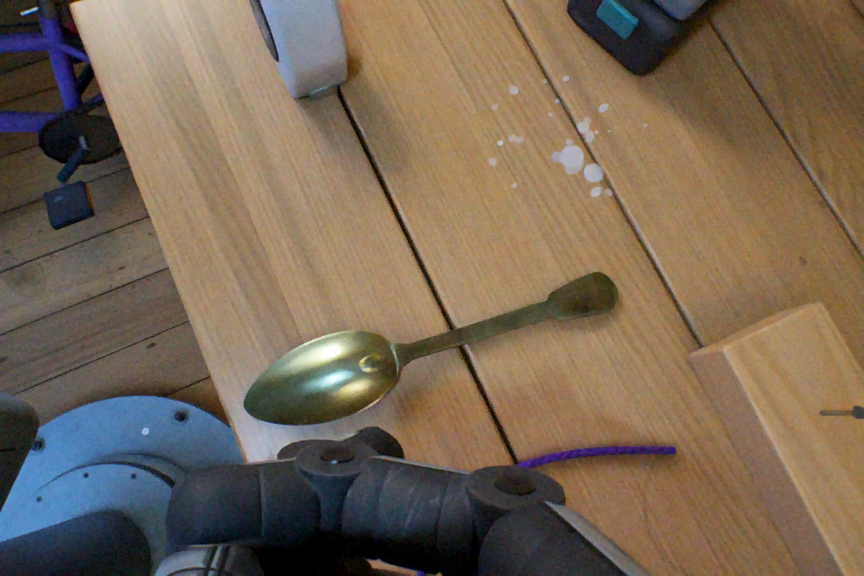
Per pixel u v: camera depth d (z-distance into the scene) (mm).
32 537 709
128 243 1170
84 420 1032
